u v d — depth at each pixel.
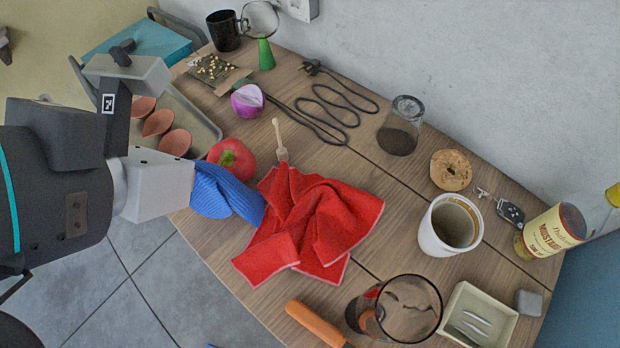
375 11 0.437
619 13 0.184
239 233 0.425
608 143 0.279
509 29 0.299
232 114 0.563
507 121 0.399
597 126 0.280
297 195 0.425
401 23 0.420
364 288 0.375
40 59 0.769
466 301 0.350
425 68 0.453
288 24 0.617
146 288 1.100
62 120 0.114
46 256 0.119
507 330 0.310
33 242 0.105
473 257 0.389
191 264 1.169
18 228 0.095
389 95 0.566
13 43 0.652
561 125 0.326
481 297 0.346
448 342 0.325
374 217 0.424
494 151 0.460
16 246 0.095
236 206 0.388
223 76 0.596
